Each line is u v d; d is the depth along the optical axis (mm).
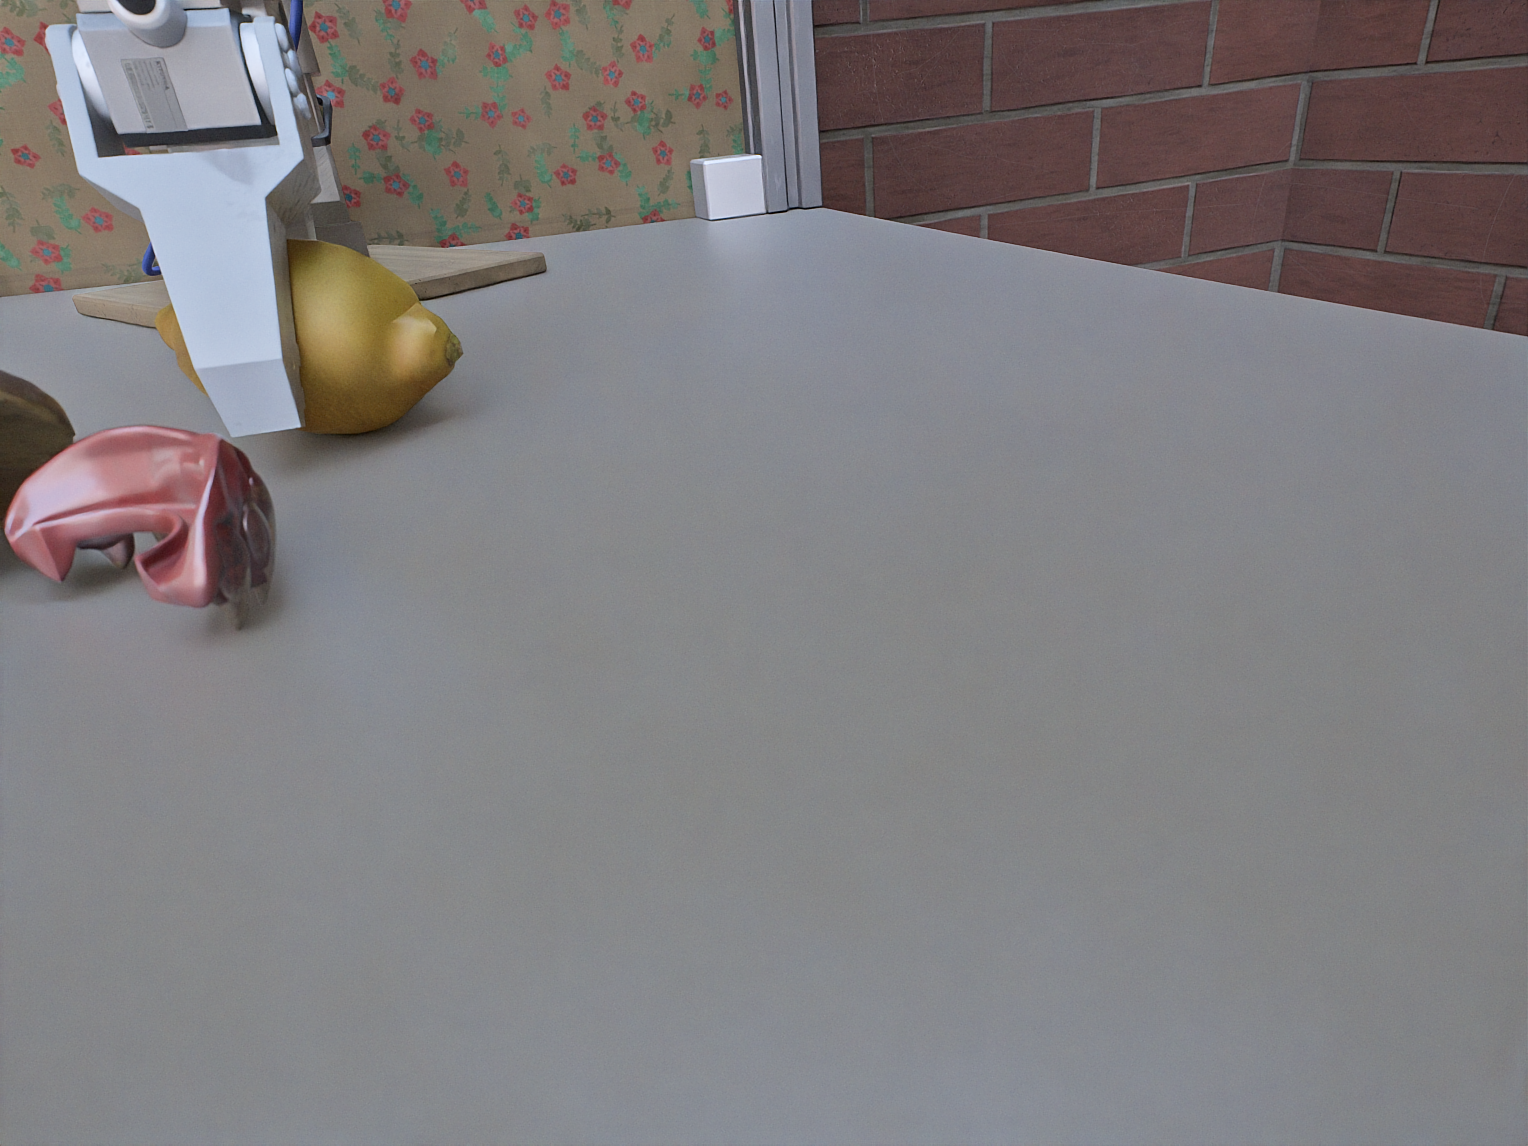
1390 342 247
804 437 222
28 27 515
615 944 92
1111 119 879
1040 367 257
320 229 458
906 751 115
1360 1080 75
